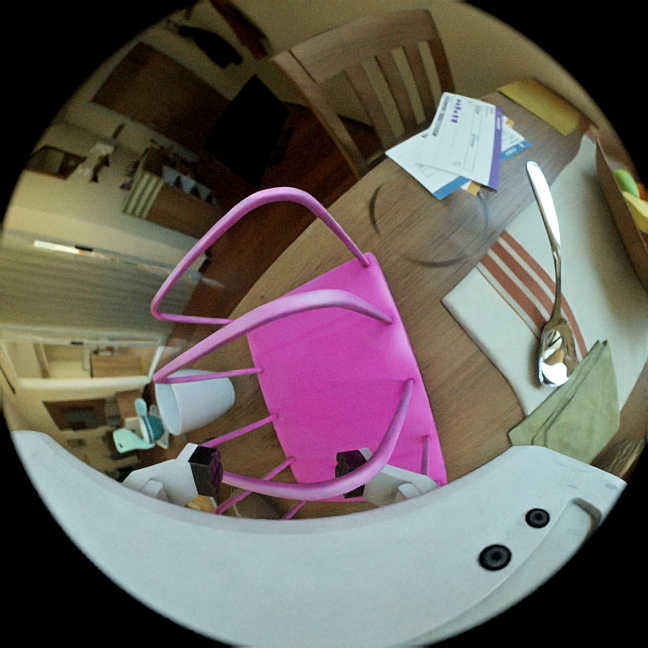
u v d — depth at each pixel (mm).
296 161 1250
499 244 155
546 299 130
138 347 2357
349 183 1066
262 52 506
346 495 67
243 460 270
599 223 81
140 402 1324
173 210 1144
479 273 164
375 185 213
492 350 155
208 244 93
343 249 224
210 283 1500
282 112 1234
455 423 163
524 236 141
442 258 181
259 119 1068
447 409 169
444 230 181
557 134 88
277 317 66
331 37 121
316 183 1158
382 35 121
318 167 1165
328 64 175
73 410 1025
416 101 511
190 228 1374
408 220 196
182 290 1456
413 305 191
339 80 659
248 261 1329
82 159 452
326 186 1126
